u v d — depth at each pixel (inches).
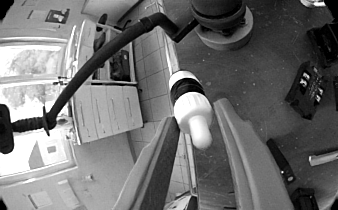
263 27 5.99
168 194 56.99
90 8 40.58
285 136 6.21
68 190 27.83
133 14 58.15
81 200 32.39
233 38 6.71
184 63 11.43
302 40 3.68
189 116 3.05
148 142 60.08
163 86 49.91
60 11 26.90
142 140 62.82
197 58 10.53
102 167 48.88
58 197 23.21
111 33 62.51
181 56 11.52
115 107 42.15
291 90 5.37
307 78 3.72
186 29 7.50
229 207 9.34
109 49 5.86
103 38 43.69
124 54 53.53
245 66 7.98
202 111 2.96
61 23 30.48
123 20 65.30
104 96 38.46
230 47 7.74
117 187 52.45
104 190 45.24
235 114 2.05
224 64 9.09
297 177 4.75
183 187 49.80
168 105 49.51
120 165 58.55
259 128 7.82
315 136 3.90
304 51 3.89
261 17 5.74
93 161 45.60
